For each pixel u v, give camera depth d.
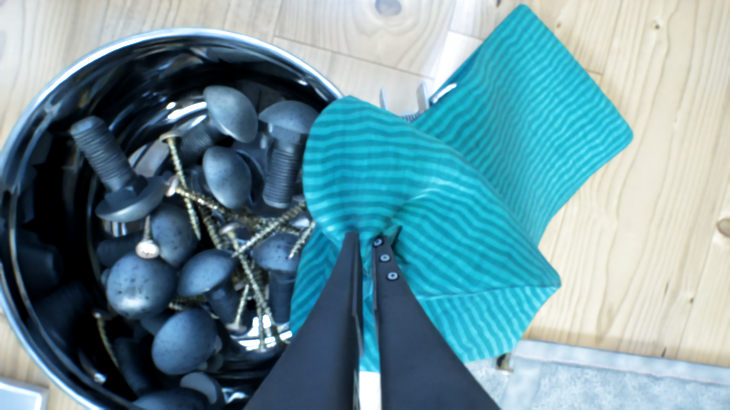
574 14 0.229
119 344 0.204
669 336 0.241
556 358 0.235
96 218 0.220
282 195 0.194
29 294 0.173
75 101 0.172
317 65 0.226
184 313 0.197
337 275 0.123
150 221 0.199
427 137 0.146
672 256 0.238
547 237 0.235
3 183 0.162
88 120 0.173
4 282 0.164
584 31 0.229
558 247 0.236
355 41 0.226
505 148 0.190
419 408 0.082
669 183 0.236
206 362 0.224
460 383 0.086
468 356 0.178
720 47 0.232
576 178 0.224
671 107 0.233
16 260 0.170
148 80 0.194
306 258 0.171
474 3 0.227
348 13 0.225
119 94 0.191
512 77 0.202
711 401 0.240
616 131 0.220
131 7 0.222
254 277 0.209
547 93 0.214
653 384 0.238
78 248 0.210
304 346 0.099
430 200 0.148
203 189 0.207
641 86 0.232
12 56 0.221
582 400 0.237
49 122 0.168
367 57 0.227
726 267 0.240
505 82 0.197
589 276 0.237
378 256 0.129
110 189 0.184
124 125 0.215
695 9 0.230
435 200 0.148
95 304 0.208
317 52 0.226
